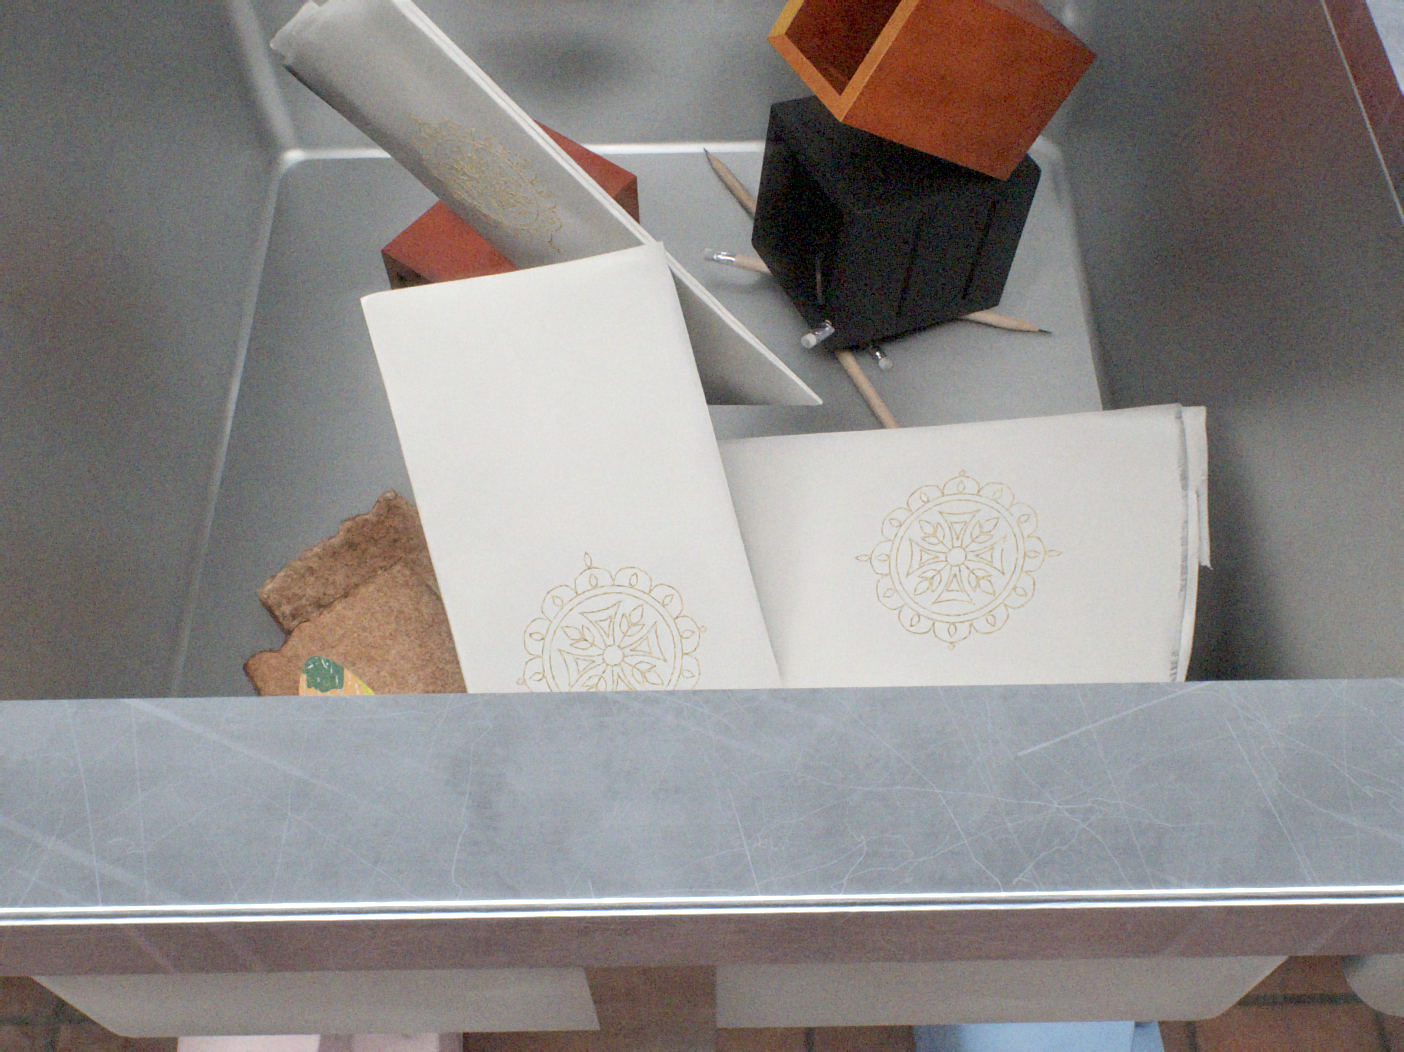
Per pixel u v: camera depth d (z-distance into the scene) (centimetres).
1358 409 46.7
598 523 58.7
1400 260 43.7
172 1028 57.0
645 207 82.5
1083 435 60.7
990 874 30.7
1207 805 31.5
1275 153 53.1
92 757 32.3
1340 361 48.0
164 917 30.6
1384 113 44.6
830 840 31.1
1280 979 118.1
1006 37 62.9
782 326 77.7
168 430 67.4
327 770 32.1
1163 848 30.9
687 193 83.1
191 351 70.6
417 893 30.6
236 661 67.2
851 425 74.2
